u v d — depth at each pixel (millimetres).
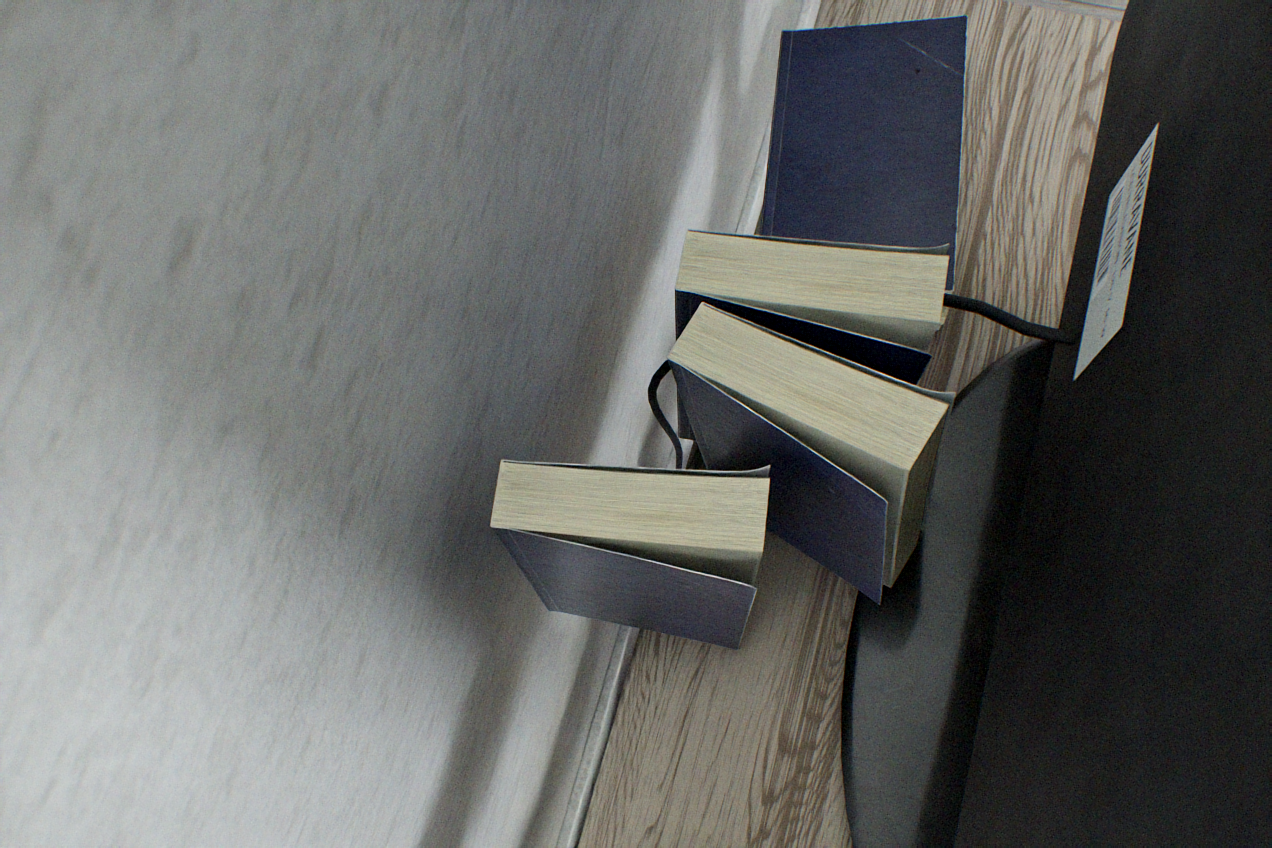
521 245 453
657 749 562
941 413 401
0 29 162
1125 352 374
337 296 295
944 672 546
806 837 545
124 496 223
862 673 553
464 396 428
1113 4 1530
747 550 406
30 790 217
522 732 763
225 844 317
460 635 520
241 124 230
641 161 656
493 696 633
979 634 548
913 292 431
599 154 547
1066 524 390
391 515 381
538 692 785
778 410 415
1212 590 252
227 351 247
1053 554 396
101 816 246
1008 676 413
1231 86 335
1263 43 317
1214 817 222
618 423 827
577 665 952
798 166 618
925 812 530
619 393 795
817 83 631
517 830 858
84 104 183
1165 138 394
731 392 427
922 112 608
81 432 204
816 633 573
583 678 1016
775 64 1289
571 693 961
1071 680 338
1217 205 319
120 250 202
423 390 380
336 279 292
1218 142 333
